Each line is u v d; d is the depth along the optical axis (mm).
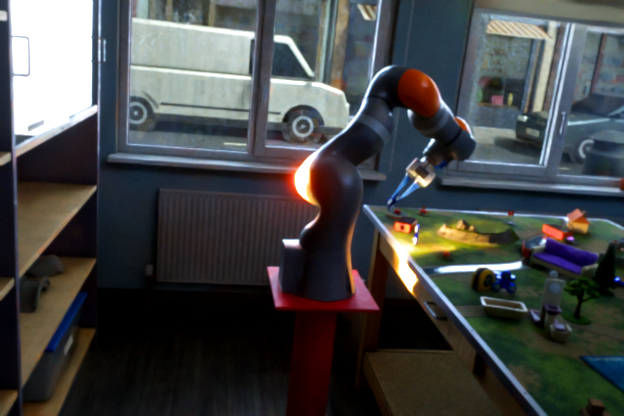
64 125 2075
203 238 3353
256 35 3206
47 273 2524
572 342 1501
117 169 3240
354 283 1947
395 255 2346
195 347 3047
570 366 1377
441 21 3265
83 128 2627
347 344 2868
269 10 3160
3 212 1597
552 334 1501
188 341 3100
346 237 1851
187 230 3329
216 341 3129
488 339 1471
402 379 2513
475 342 1465
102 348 2948
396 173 3462
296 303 1814
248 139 3349
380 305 2666
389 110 1938
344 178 1774
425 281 1831
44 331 2078
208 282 3433
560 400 1229
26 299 2224
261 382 2792
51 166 2652
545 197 3632
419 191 3511
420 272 1886
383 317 3619
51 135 1924
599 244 2412
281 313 3534
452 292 1750
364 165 3480
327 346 1958
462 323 1547
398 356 2703
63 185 2636
